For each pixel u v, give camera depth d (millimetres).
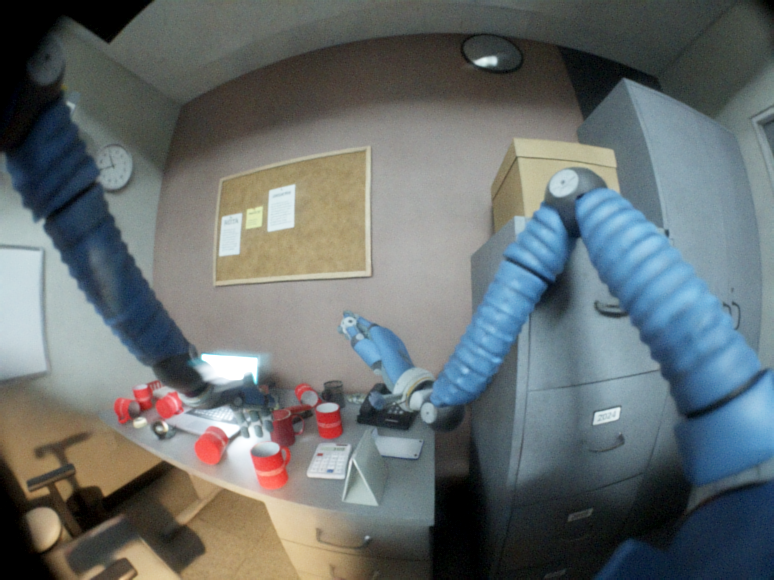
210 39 739
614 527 479
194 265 1181
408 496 495
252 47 935
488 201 1087
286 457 561
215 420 723
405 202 1107
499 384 624
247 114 1137
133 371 995
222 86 1143
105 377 773
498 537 498
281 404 976
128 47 432
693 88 712
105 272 146
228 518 885
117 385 851
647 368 466
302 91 1115
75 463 399
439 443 1133
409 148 1097
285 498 448
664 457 628
